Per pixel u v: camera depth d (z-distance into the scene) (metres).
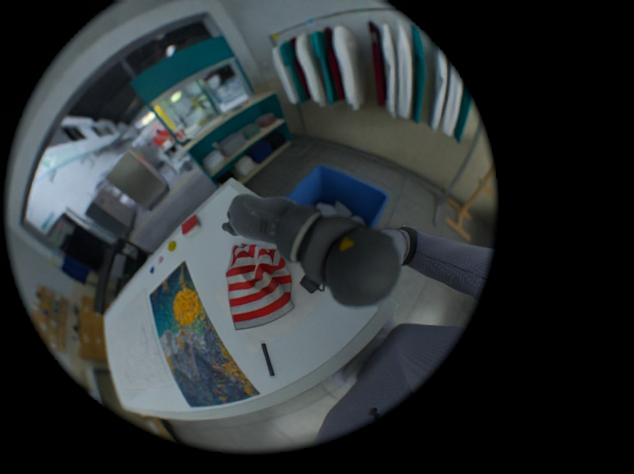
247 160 1.899
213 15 0.688
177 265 0.511
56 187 1.340
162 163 6.441
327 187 0.892
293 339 0.224
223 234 0.503
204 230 0.561
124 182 2.468
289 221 0.124
